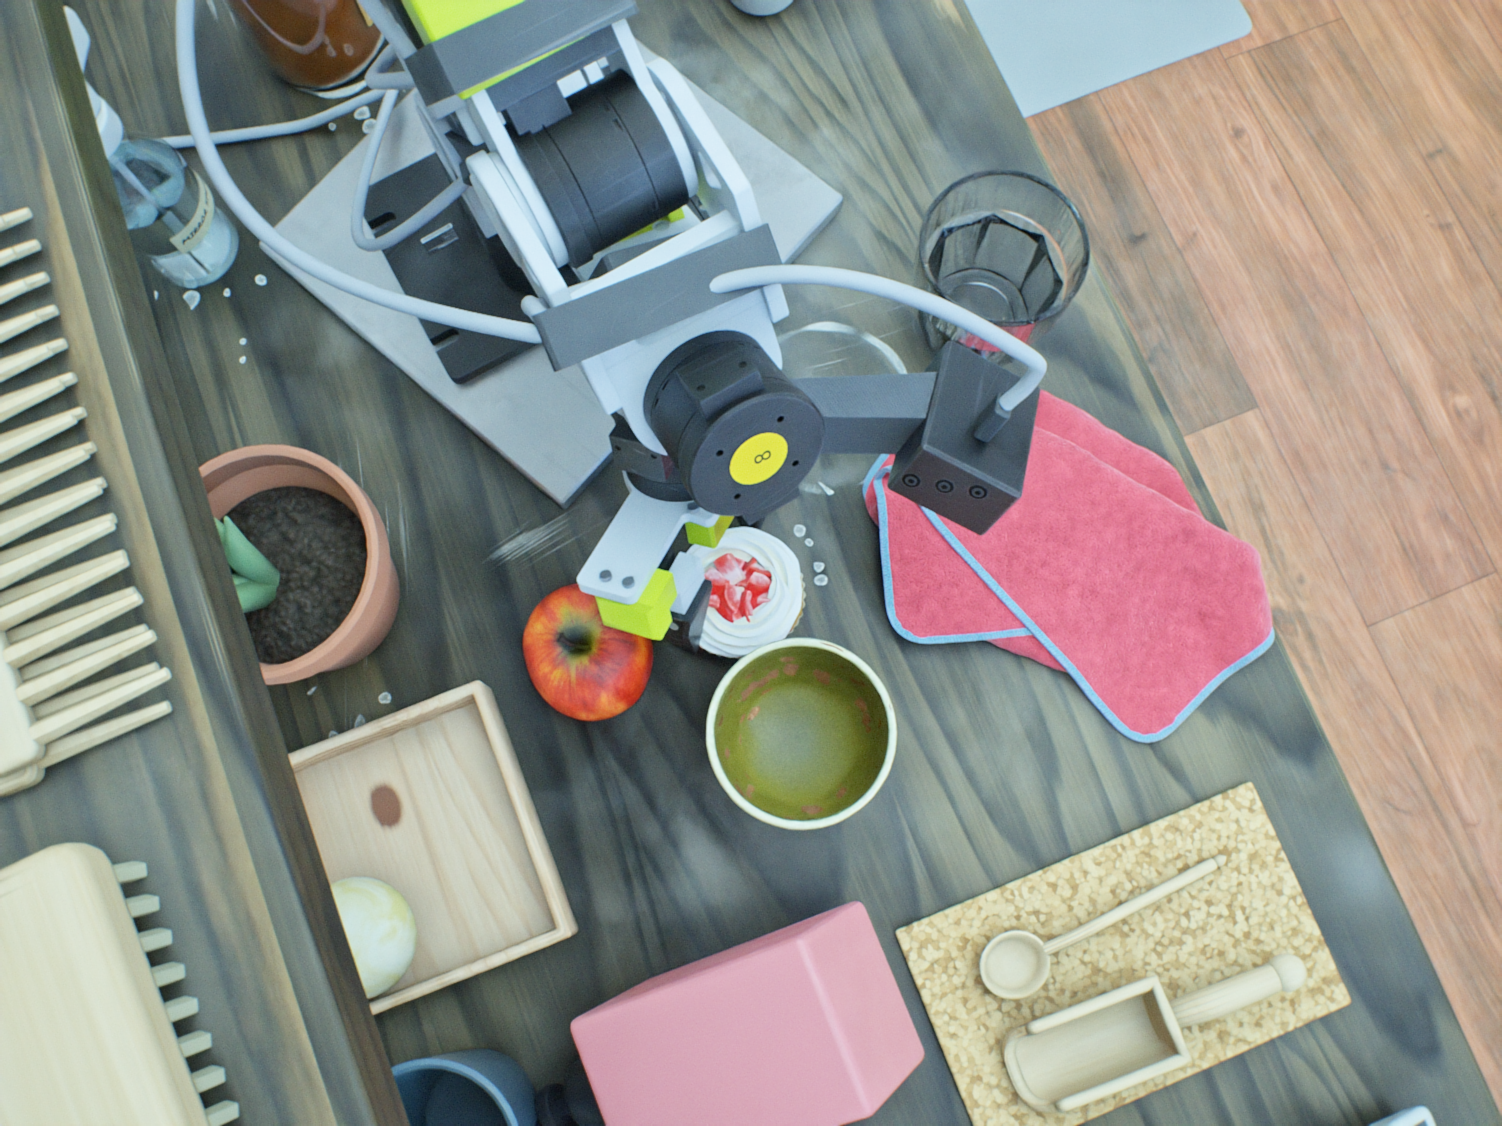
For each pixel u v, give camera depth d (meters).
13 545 0.271
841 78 0.748
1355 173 1.710
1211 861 0.640
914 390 0.526
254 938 0.253
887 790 0.662
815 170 0.735
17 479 0.263
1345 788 0.658
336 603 0.619
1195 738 0.665
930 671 0.674
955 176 0.733
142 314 0.296
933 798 0.660
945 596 0.663
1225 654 0.667
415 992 0.615
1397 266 1.681
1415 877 1.516
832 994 0.529
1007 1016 0.633
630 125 0.443
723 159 0.444
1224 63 1.747
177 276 0.706
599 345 0.438
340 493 0.622
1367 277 1.678
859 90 0.746
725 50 0.752
